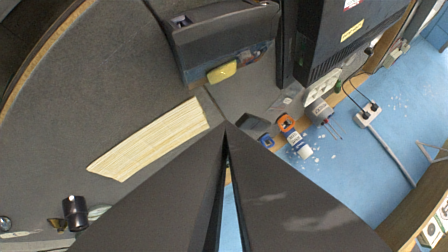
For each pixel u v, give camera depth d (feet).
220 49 0.564
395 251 1.177
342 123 2.522
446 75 2.135
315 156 2.476
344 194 2.177
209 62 0.592
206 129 1.321
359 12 0.727
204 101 1.040
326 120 2.325
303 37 0.885
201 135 1.351
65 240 1.485
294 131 2.359
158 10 0.489
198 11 0.519
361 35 0.980
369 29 0.972
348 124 2.490
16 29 1.231
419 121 2.124
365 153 2.274
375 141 2.281
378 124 2.346
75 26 0.364
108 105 0.664
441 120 1.973
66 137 0.625
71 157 0.725
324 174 2.354
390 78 2.511
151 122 0.891
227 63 0.655
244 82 1.107
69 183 0.849
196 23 0.452
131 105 0.746
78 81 0.498
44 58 0.359
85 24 0.380
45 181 0.698
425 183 1.641
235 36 0.550
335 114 2.599
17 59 1.497
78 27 0.372
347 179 2.235
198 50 0.519
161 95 0.811
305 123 2.598
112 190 1.230
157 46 0.599
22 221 0.753
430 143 1.951
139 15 0.466
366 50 1.873
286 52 0.962
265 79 1.212
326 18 0.644
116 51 0.515
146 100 0.779
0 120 0.366
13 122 0.393
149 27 0.521
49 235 1.149
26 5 1.140
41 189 0.712
